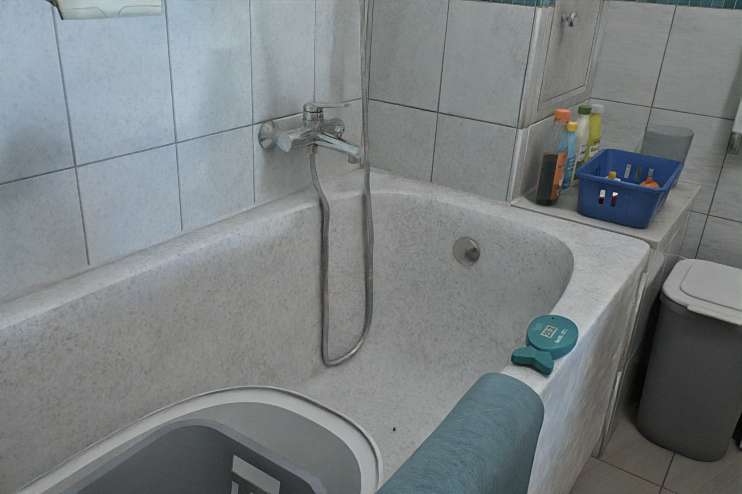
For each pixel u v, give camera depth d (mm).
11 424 1003
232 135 1326
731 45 1624
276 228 1403
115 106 1087
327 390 1571
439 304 1596
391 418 1500
